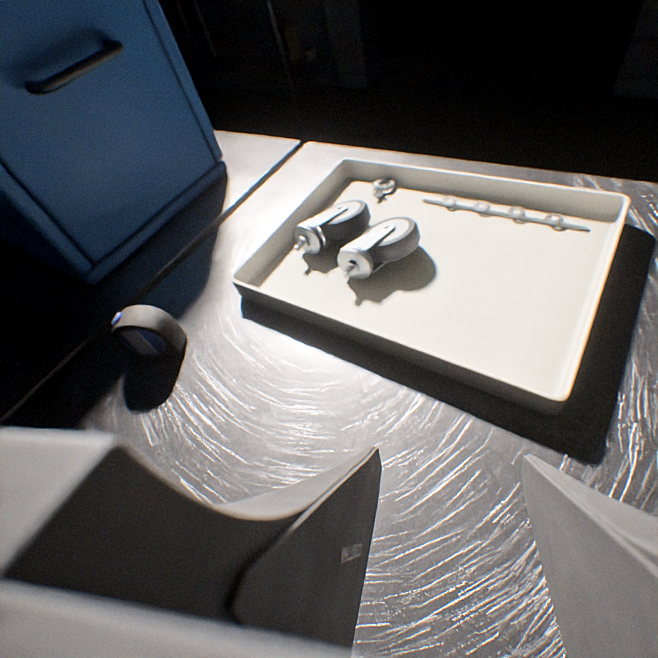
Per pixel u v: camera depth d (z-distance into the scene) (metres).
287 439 0.394
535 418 0.358
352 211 0.531
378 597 0.299
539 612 0.275
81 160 0.544
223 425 0.419
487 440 0.354
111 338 0.539
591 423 0.345
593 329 0.401
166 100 0.617
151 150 0.622
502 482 0.330
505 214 0.521
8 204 0.507
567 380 0.350
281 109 3.097
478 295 0.452
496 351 0.403
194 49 3.532
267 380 0.443
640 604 0.054
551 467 0.103
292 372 0.443
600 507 0.073
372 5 2.721
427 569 0.304
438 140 2.347
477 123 2.377
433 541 0.314
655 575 0.050
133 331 0.450
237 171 0.761
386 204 0.594
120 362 0.507
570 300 0.423
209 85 3.041
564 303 0.422
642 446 0.326
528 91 2.490
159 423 0.437
